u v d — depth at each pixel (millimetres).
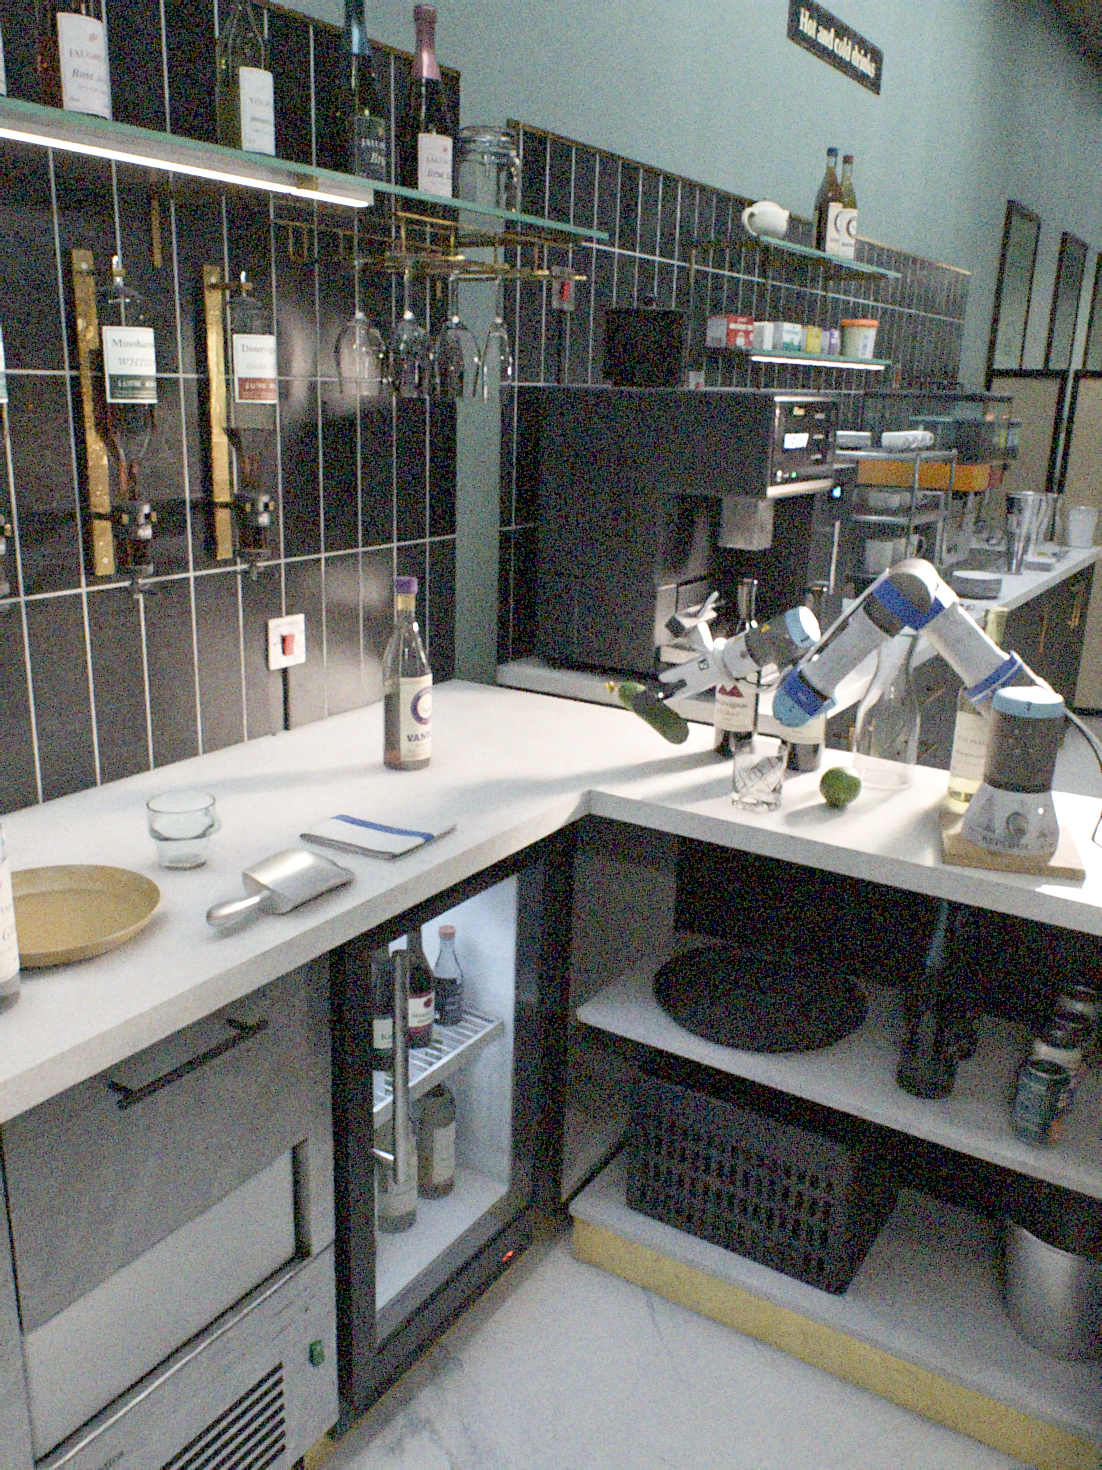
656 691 1928
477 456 2517
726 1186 2024
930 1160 2194
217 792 1843
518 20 2382
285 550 2093
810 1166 1928
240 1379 1519
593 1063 2580
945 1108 1800
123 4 1657
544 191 2542
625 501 2487
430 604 2461
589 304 2762
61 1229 1235
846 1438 1838
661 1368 1958
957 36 4578
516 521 2667
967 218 5084
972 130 4933
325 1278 1633
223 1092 1401
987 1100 1824
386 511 2297
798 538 2703
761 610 2788
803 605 2731
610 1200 2172
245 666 2062
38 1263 1218
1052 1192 1959
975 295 5382
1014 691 1663
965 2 4587
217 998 1296
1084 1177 1651
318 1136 1566
